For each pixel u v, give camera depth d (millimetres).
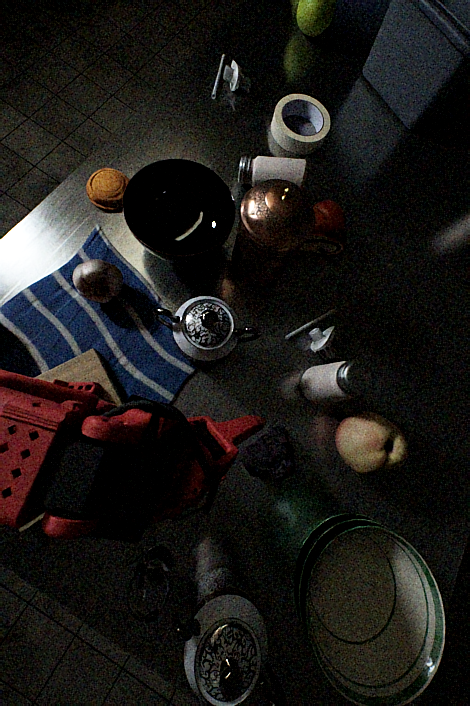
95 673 935
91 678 931
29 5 1509
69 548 317
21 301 367
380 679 264
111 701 926
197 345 312
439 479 394
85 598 309
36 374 351
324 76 540
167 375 372
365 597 310
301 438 380
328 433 387
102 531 132
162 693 947
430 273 471
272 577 338
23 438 123
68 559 314
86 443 127
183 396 371
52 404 140
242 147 477
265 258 342
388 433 322
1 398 133
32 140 1336
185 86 489
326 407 394
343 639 288
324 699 319
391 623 294
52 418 125
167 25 1613
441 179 522
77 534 122
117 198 407
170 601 319
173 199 405
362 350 422
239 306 410
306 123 508
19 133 1335
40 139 1343
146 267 404
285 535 350
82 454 126
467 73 459
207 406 372
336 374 308
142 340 379
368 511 371
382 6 606
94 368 348
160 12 1627
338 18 579
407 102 513
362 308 438
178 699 950
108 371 364
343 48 563
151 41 1572
